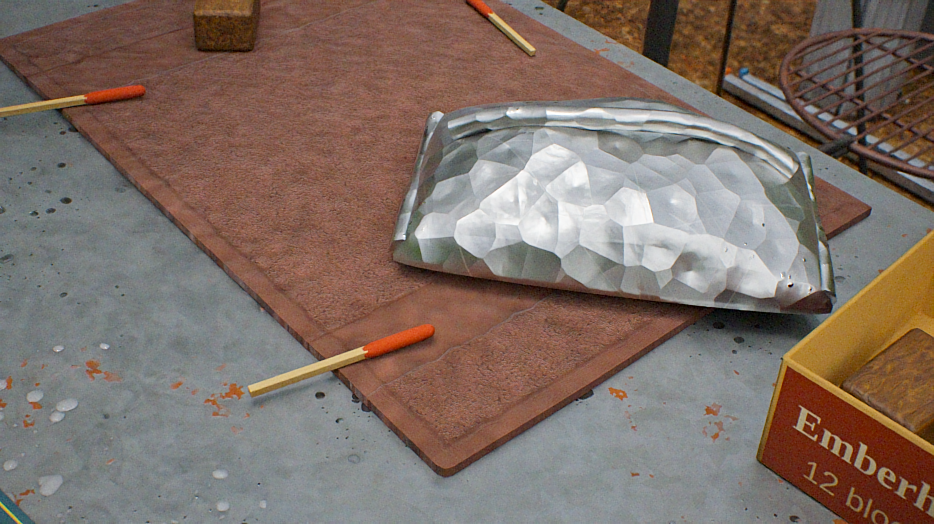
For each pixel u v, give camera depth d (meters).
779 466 0.395
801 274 0.444
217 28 0.590
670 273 0.443
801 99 2.166
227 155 0.526
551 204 0.449
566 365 0.429
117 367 0.424
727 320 0.460
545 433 0.408
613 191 0.448
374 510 0.378
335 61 0.598
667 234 0.441
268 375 0.425
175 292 0.458
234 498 0.380
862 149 1.165
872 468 0.366
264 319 0.448
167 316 0.447
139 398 0.413
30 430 0.399
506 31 0.625
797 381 0.374
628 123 0.463
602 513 0.381
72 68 0.581
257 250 0.474
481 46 0.618
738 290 0.443
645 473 0.396
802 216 0.460
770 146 0.470
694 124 0.465
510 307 0.453
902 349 0.410
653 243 0.441
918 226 0.515
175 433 0.400
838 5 2.023
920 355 0.408
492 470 0.394
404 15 0.643
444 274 0.468
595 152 0.460
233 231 0.483
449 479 0.390
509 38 0.626
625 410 0.419
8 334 0.435
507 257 0.449
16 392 0.412
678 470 0.397
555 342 0.439
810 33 2.155
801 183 0.481
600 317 0.451
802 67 1.303
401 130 0.549
